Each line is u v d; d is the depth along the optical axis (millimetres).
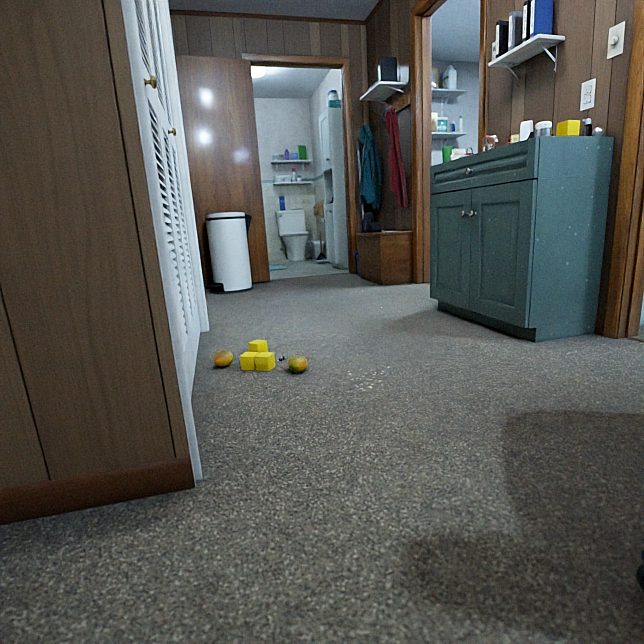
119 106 726
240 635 577
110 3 687
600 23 1649
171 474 899
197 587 660
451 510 802
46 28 672
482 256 1994
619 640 534
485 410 1202
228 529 787
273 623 592
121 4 694
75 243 757
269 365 1628
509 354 1659
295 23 3739
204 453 1061
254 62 3738
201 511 842
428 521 777
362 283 3729
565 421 1109
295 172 6389
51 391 803
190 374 1448
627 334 1763
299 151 6285
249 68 3682
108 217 761
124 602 638
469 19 3947
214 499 878
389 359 1687
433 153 5221
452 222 2201
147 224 782
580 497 812
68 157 723
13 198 715
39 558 735
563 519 758
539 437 1040
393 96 3535
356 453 1021
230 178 3825
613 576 630
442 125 4914
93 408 832
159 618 609
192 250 2205
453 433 1087
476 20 3974
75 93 704
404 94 3341
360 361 1684
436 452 1004
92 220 756
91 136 725
